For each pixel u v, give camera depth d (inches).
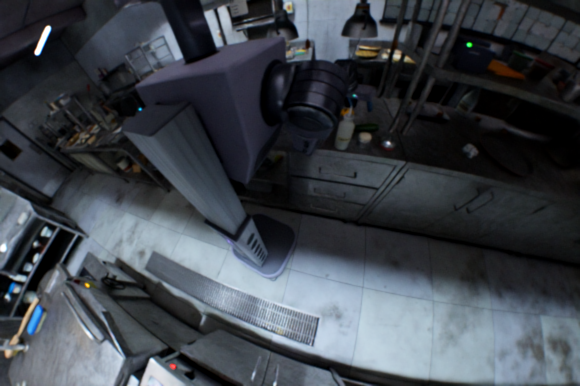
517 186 14.87
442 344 26.27
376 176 29.97
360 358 31.69
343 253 47.91
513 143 18.53
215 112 9.68
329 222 54.52
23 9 35.00
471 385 17.70
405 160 24.15
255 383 19.51
